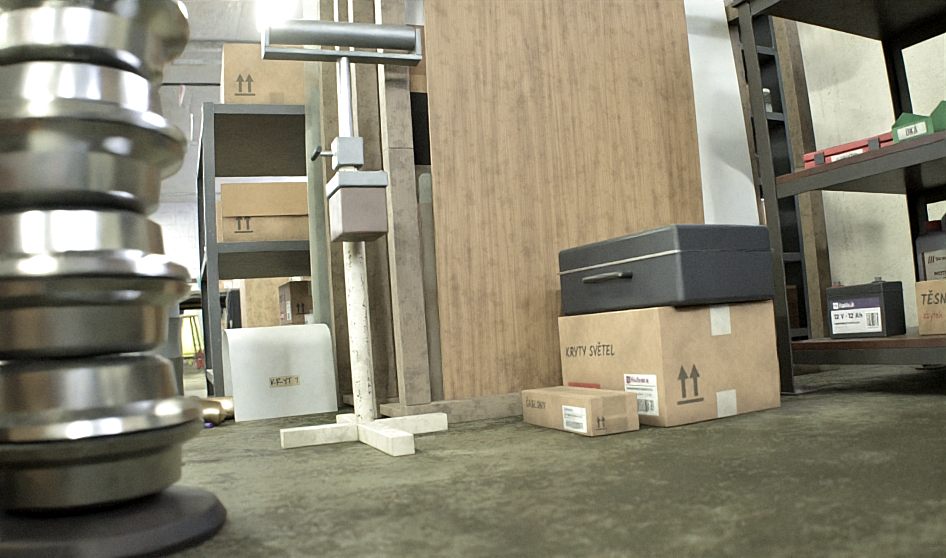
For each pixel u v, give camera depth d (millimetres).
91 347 693
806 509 683
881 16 1741
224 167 3078
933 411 1156
